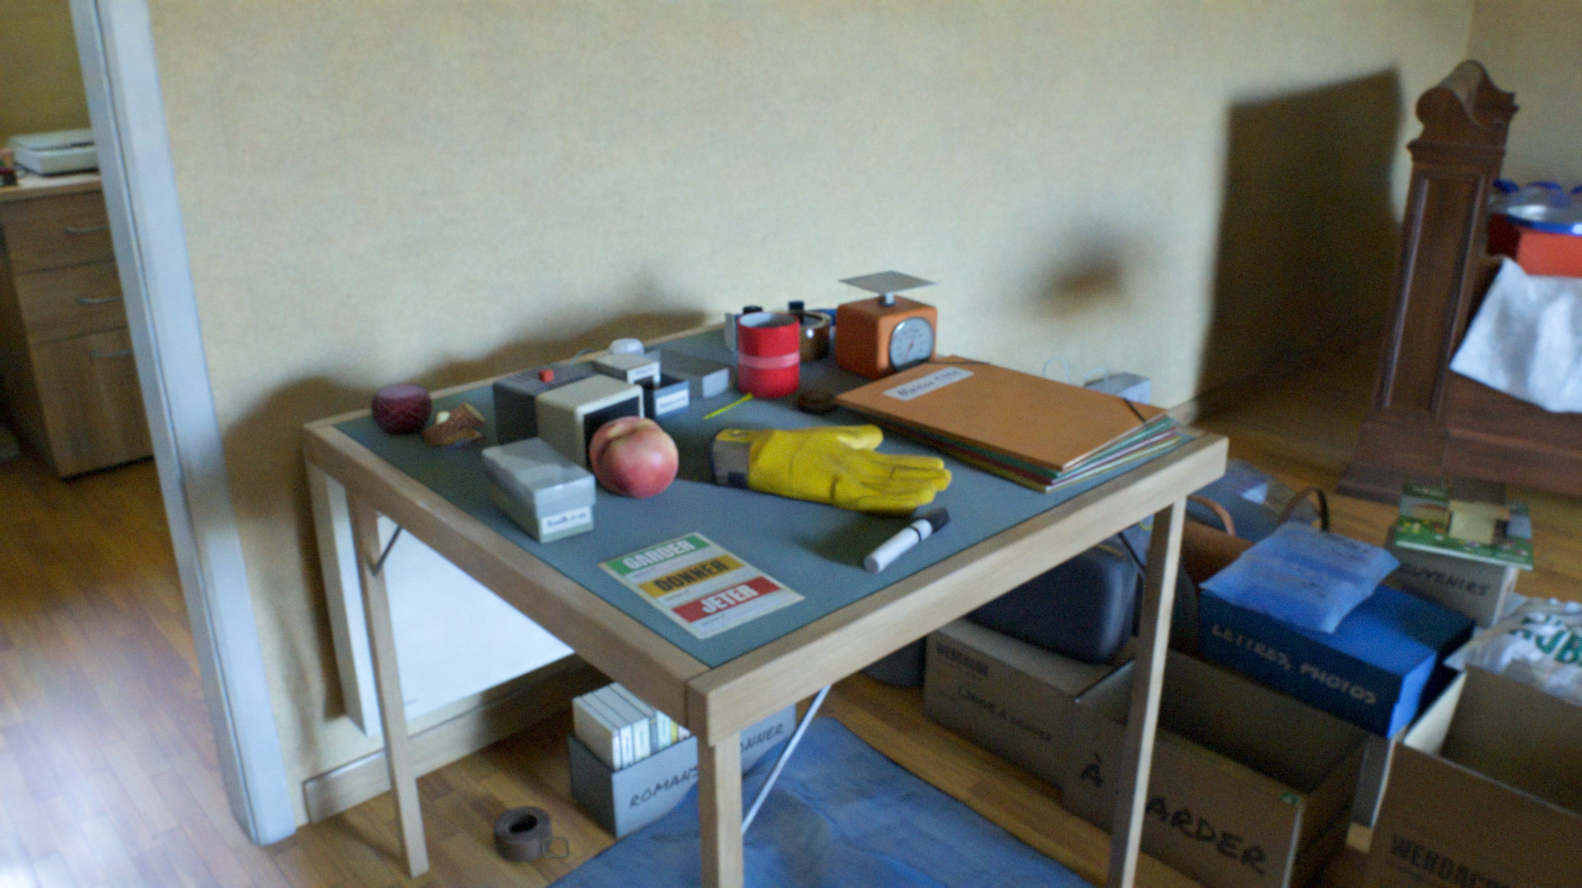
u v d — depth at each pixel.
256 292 1.548
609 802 1.771
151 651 2.262
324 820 1.811
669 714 0.968
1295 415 3.482
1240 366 3.560
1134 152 2.866
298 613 1.708
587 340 1.929
